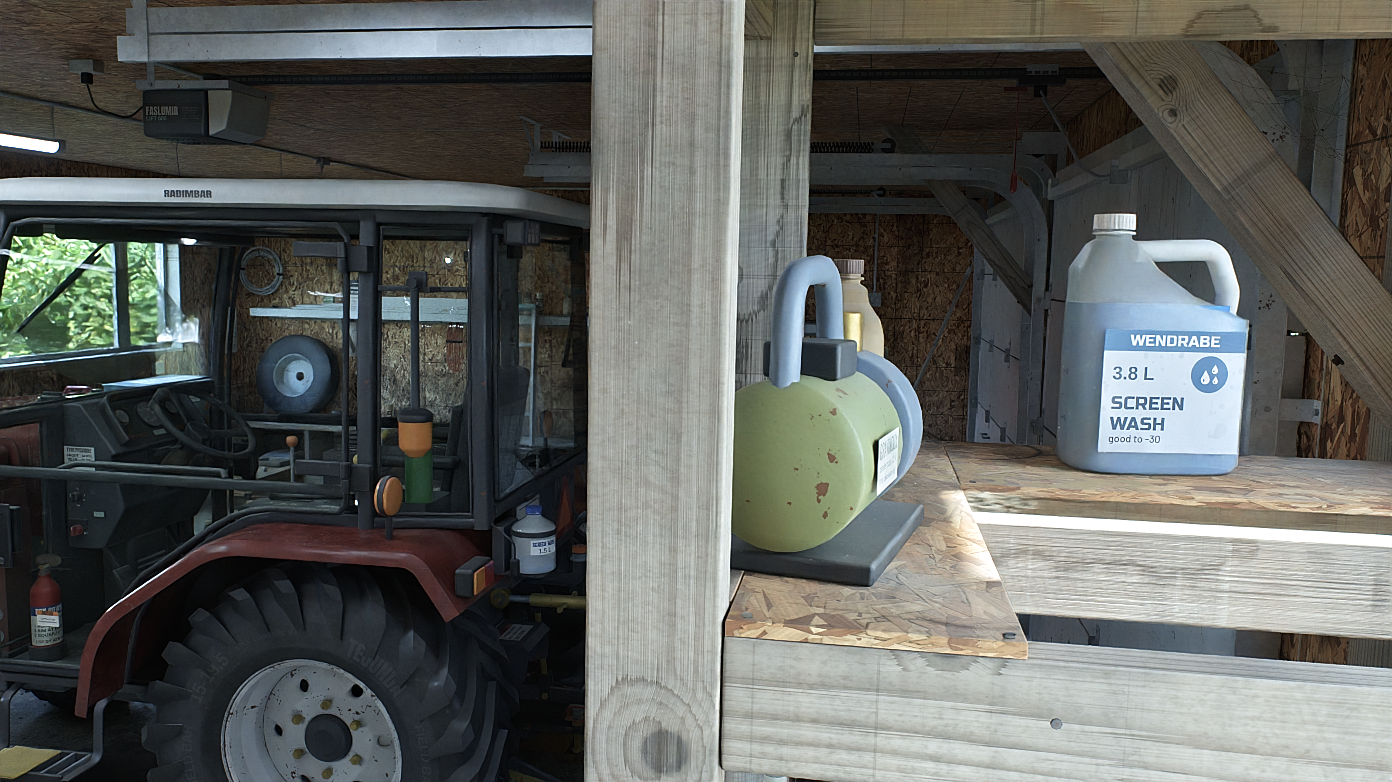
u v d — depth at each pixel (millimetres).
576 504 3782
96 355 3546
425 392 9769
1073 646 654
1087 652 644
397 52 2294
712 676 662
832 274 812
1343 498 1070
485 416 2854
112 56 3736
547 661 3845
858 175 4972
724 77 622
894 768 648
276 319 9942
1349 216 1942
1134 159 3171
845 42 1336
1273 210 1565
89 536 3420
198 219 2896
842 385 781
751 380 1385
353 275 9766
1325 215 1554
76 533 3400
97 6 2995
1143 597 972
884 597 708
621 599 666
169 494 3605
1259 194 1566
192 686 2871
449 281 9617
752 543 753
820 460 722
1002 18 1286
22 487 3291
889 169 4945
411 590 2907
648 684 669
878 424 781
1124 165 3294
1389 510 1039
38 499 3379
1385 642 1627
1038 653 640
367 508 2857
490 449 2883
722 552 654
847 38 1320
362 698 2947
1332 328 1568
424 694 2761
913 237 8890
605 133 637
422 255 9634
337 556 2695
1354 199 1924
